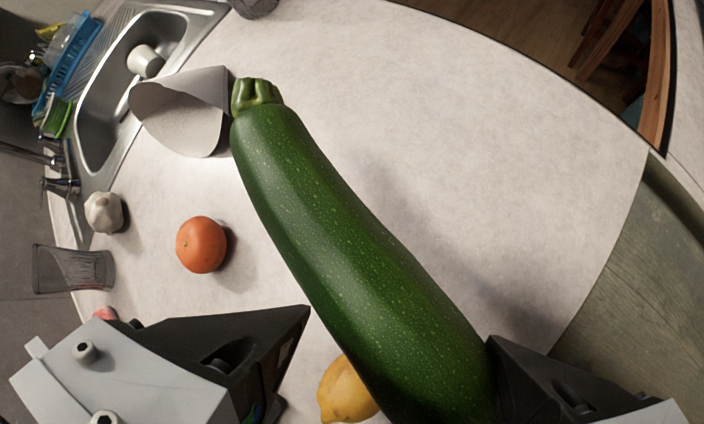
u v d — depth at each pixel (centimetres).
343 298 8.5
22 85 39.0
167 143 25.6
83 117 43.8
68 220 34.8
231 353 5.8
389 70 22.1
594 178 16.7
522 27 107.3
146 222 26.8
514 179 18.4
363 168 21.3
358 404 13.9
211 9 30.8
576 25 99.6
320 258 8.8
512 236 17.9
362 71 22.7
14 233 25.5
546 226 17.3
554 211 17.3
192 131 26.2
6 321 14.9
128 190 28.9
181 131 26.0
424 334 8.0
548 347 15.8
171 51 51.6
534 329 16.4
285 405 19.6
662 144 15.4
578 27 99.2
